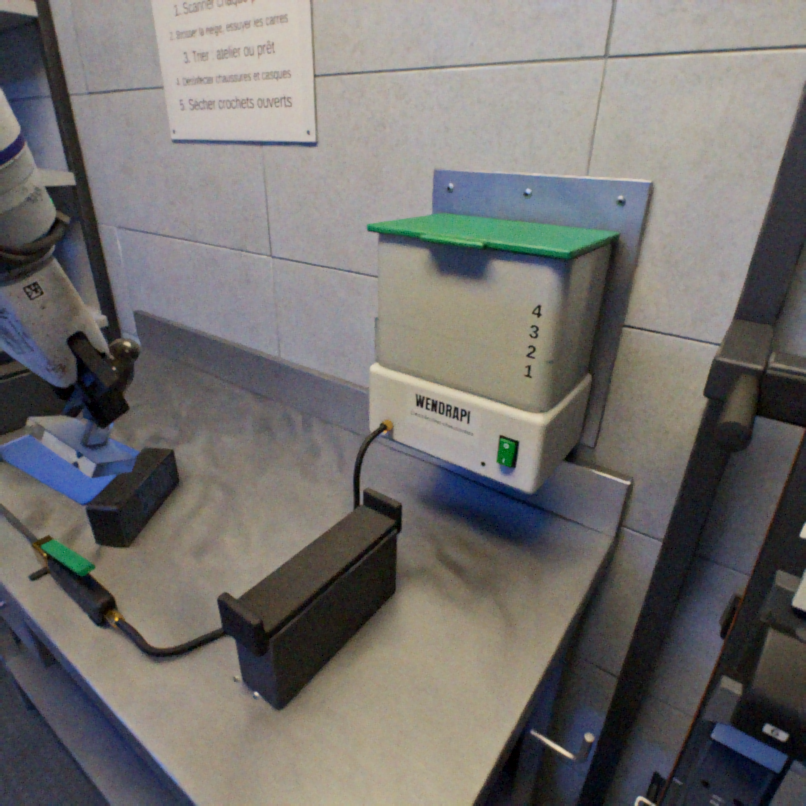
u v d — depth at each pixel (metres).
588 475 0.757
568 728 0.996
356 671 0.563
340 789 0.458
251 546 0.733
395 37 0.722
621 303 0.656
